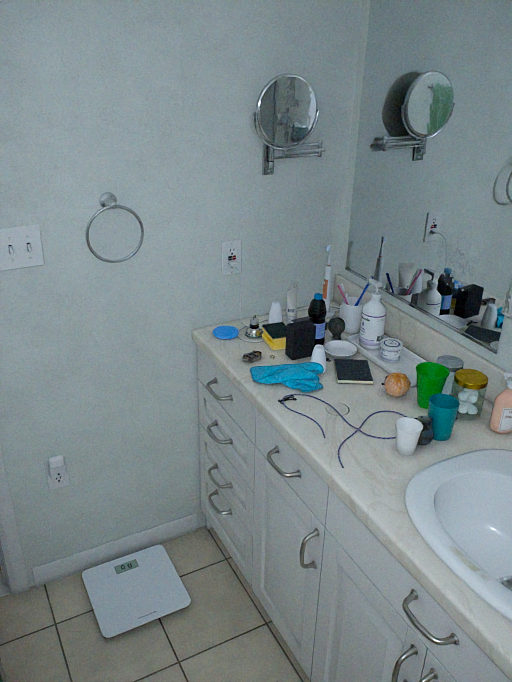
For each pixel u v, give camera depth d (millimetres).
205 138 1782
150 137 1707
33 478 1980
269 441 1685
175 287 1935
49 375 1859
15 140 1554
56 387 1886
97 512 2156
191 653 1940
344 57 1881
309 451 1464
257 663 1915
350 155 2026
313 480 1502
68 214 1690
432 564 1163
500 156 1499
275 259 2067
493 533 1403
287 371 1741
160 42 1618
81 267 1768
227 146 1823
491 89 1484
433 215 1737
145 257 1847
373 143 1904
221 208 1897
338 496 1409
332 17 1810
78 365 1890
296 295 2060
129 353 1956
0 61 1469
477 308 1660
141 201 1770
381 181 1905
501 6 1416
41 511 2046
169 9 1595
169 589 2123
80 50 1539
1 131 1531
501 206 1525
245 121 1817
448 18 1556
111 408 2008
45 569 2141
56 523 2094
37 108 1547
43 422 1915
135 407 2050
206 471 2219
